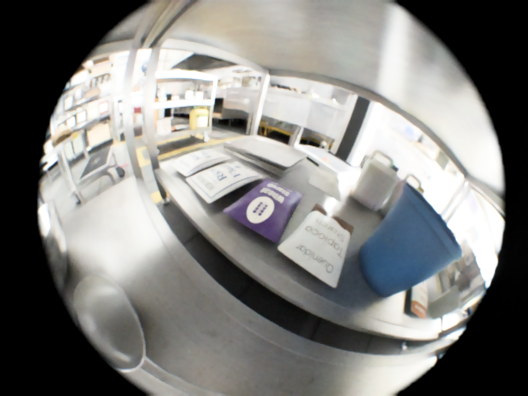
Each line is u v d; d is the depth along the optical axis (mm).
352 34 96
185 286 177
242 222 302
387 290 190
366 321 160
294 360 103
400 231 185
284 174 567
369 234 407
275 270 255
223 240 284
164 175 409
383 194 483
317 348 123
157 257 196
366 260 269
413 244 145
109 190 252
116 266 126
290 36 193
